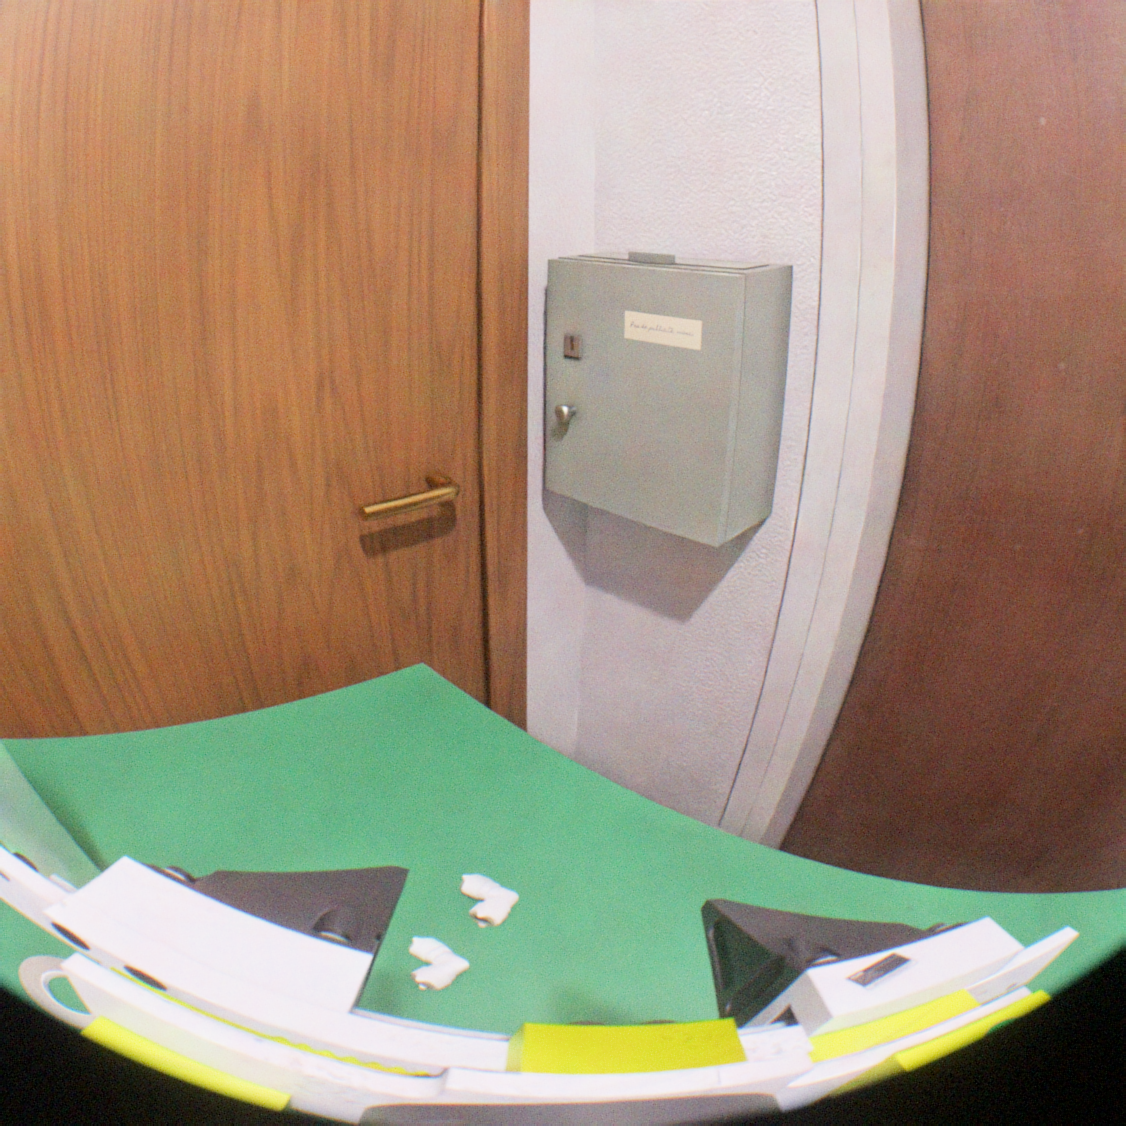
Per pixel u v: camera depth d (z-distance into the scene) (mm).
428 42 795
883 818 628
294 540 674
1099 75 582
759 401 731
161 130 598
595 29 986
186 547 591
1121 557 500
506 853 354
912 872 534
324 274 713
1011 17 661
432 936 241
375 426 748
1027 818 434
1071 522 567
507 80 861
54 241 527
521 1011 155
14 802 148
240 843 314
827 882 264
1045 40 631
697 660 826
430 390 797
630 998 165
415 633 770
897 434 718
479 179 843
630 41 942
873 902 219
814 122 752
